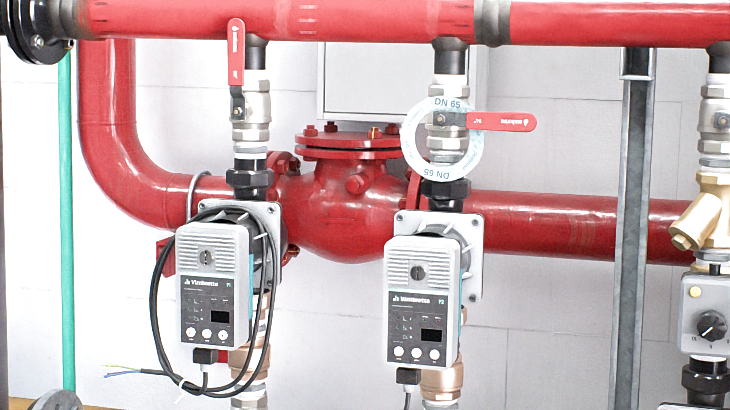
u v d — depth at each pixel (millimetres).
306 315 2364
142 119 2410
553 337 2228
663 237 1954
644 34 1484
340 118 2160
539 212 2015
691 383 1528
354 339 2342
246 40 1640
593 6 1493
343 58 2146
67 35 1722
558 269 2210
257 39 1641
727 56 1469
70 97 2214
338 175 2087
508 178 2214
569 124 2170
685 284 1434
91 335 2508
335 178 2089
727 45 1462
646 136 1583
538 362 2242
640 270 1607
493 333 2261
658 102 2121
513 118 1516
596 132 2158
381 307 2317
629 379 1669
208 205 1663
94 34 1711
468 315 2270
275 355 2394
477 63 2085
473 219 1553
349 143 2039
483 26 1534
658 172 2136
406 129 1579
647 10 1474
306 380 2382
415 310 1486
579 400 2229
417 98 2117
